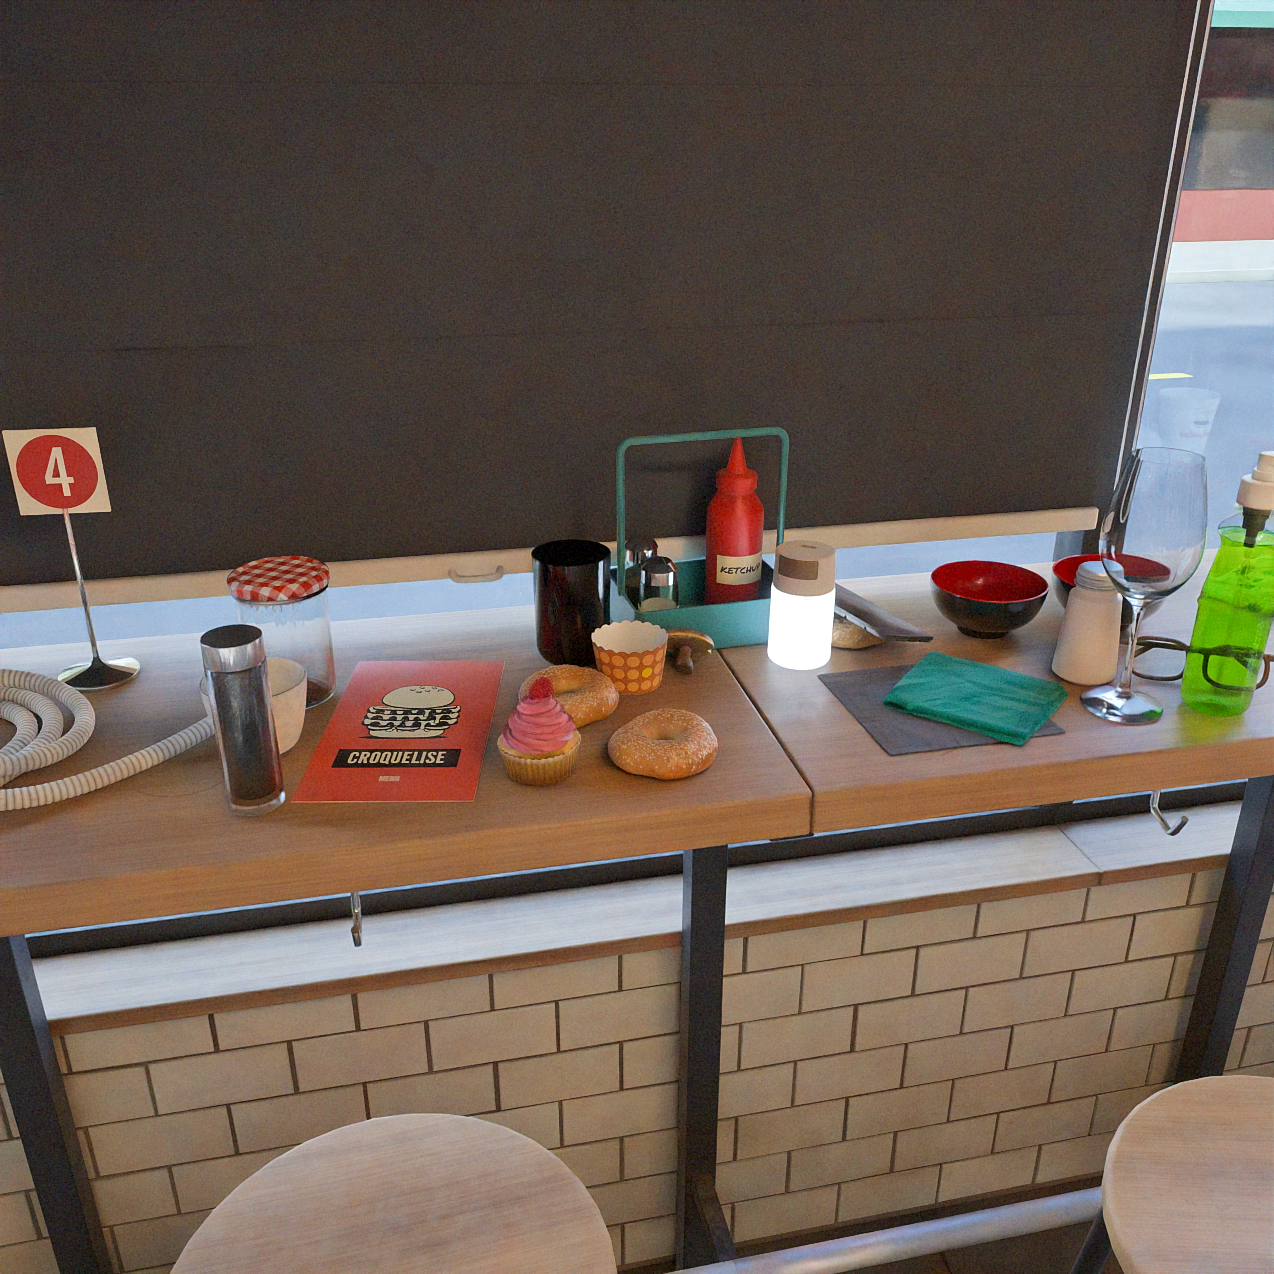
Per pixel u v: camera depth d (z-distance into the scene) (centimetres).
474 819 87.8
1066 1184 171.7
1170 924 154.5
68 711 103.5
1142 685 108.3
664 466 121.2
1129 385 131.6
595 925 135.4
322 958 130.1
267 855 83.5
